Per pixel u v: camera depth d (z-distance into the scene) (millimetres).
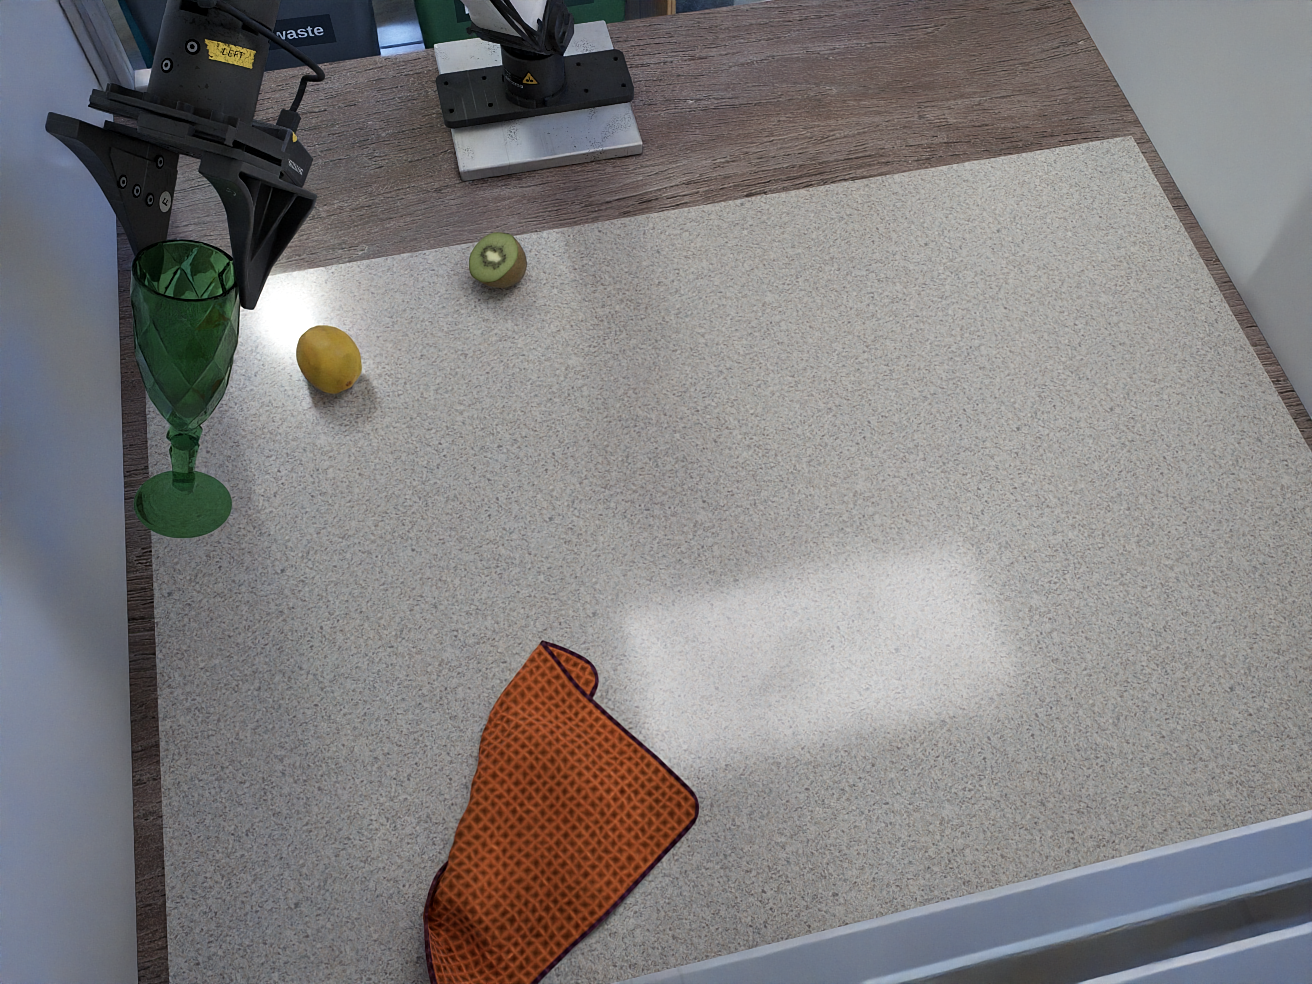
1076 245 1218
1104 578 1041
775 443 1097
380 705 969
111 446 1048
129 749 945
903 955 216
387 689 976
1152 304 1185
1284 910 228
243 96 682
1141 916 221
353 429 1092
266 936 884
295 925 888
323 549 1034
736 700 979
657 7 2200
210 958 875
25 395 872
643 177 1251
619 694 979
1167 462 1098
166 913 889
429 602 1013
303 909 893
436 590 1019
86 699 875
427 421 1099
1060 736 972
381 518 1050
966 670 997
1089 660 1004
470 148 1241
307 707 967
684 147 1272
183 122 649
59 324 975
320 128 1271
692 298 1174
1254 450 1107
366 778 941
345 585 1019
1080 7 1378
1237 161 1161
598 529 1050
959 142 1286
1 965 671
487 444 1089
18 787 736
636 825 926
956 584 1034
